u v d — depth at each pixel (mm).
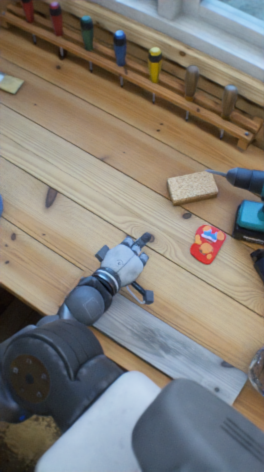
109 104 1447
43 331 686
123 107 1442
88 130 1410
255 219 1207
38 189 1334
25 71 1504
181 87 1319
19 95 1466
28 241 1273
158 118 1425
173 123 1418
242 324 1181
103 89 1470
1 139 1401
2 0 1536
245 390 1117
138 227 1286
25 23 1427
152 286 1222
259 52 1185
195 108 1290
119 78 1487
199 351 1134
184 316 1191
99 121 1422
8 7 1459
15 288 1222
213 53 1219
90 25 1299
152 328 1157
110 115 1431
